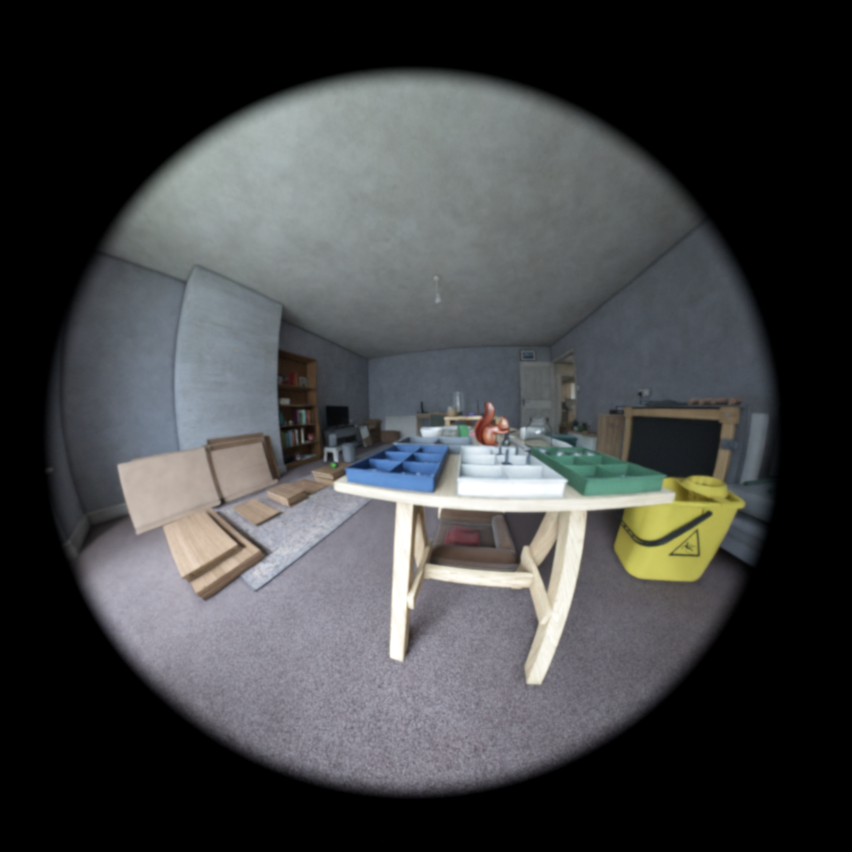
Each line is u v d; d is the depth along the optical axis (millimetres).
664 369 868
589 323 1896
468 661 300
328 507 1281
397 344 3820
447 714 167
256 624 340
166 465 756
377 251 1238
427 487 255
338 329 2829
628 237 559
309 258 1178
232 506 1085
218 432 1263
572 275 1229
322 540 894
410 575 386
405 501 258
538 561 436
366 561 762
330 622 424
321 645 335
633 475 197
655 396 1013
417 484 259
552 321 2299
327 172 472
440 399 4338
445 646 357
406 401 4609
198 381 1042
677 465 540
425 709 183
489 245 1122
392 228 991
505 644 331
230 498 1188
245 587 472
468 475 313
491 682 230
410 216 881
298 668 248
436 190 662
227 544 585
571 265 1102
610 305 1383
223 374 1270
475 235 1033
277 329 1811
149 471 632
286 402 2190
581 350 2247
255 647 265
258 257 976
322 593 544
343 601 522
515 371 3706
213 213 436
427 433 735
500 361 3783
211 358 1127
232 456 1324
